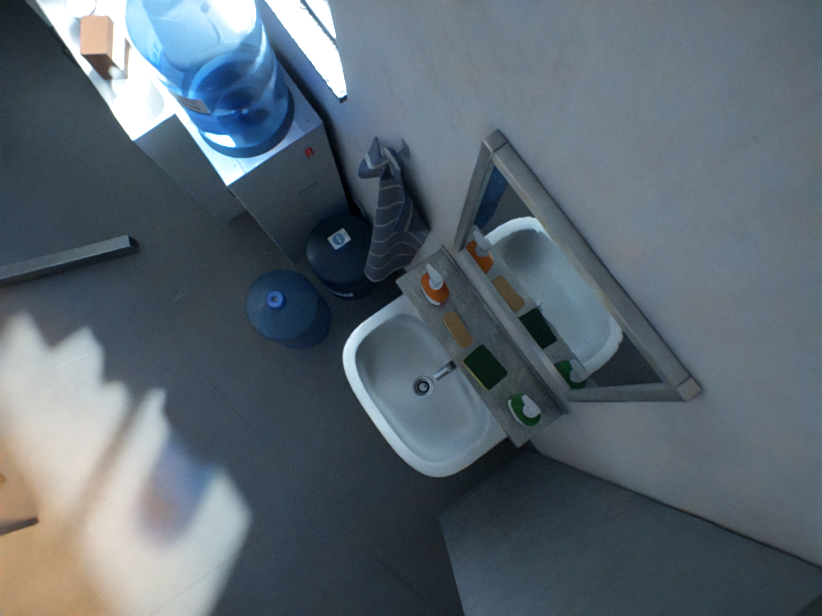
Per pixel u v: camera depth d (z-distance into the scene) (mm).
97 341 2482
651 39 408
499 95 662
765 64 342
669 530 995
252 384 2460
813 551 685
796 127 350
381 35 876
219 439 2427
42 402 2444
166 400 2448
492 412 1382
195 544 2367
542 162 672
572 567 1112
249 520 2382
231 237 2549
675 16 378
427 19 703
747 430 641
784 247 421
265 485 2402
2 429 2427
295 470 2411
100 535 2370
